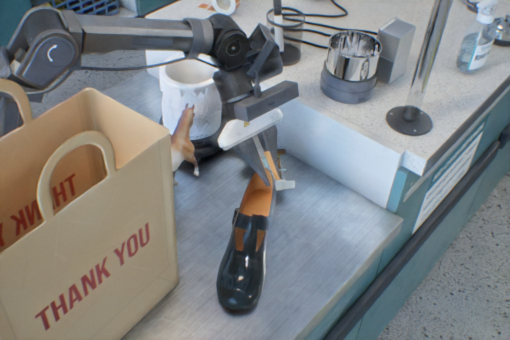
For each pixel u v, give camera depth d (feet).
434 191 4.395
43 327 2.402
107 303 2.736
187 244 3.481
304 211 3.731
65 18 2.666
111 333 2.890
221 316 3.128
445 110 3.835
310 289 3.288
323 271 3.386
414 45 4.432
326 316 3.621
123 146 2.861
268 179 3.395
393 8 4.859
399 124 3.663
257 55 3.211
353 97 3.792
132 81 4.687
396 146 3.536
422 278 6.031
